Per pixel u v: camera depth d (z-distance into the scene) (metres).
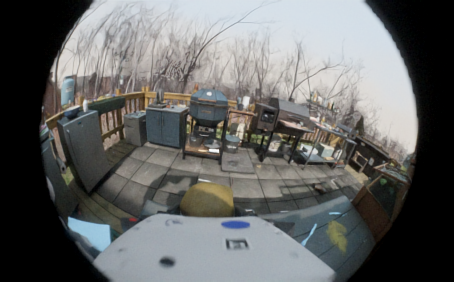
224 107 1.603
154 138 1.816
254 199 1.248
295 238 0.308
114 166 1.098
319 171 1.986
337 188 1.429
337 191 1.353
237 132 2.426
